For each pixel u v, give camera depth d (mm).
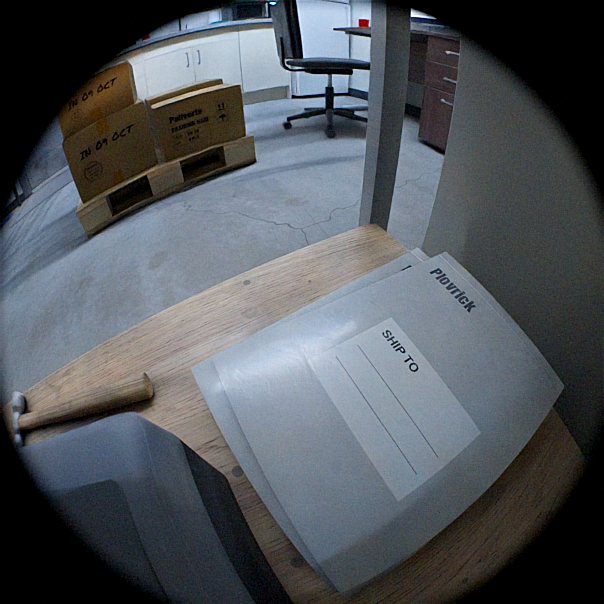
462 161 380
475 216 415
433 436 228
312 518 192
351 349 286
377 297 328
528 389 245
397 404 250
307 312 329
